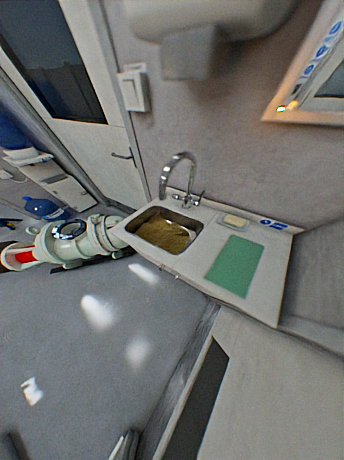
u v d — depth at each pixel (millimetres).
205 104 318
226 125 331
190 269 403
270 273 391
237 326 526
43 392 692
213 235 496
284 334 314
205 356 584
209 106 317
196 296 1005
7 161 1099
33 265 864
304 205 398
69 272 1153
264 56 222
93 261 1131
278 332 330
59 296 1018
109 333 858
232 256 422
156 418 582
